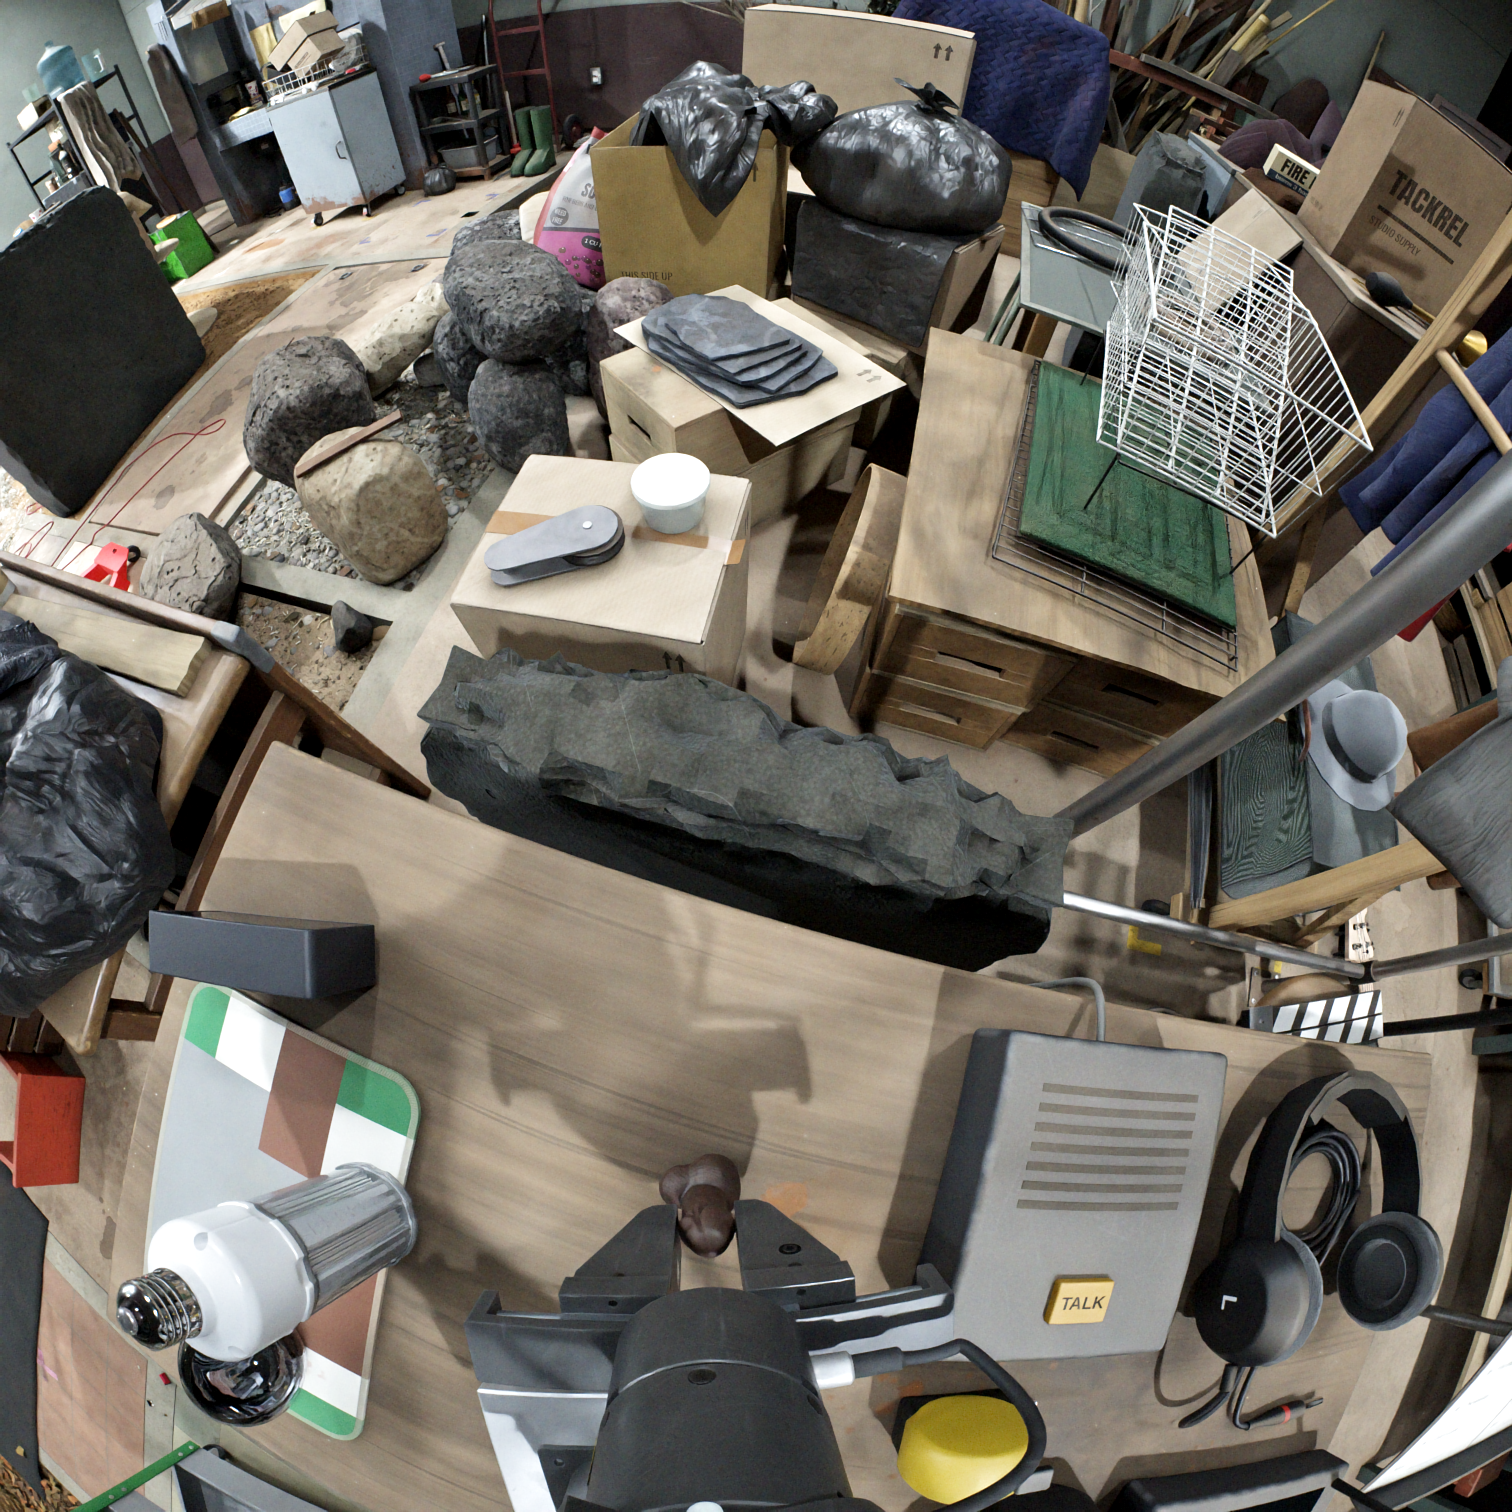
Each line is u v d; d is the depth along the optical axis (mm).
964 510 864
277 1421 174
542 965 302
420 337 1511
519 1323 132
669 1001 298
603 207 1197
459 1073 278
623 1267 173
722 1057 288
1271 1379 186
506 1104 274
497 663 481
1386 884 606
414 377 1808
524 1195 255
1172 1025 291
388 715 1284
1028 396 967
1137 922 839
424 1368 208
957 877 408
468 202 2521
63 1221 719
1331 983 568
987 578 815
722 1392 93
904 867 418
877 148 940
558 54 2339
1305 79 1229
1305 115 1400
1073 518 822
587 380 1635
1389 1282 172
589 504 943
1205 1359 203
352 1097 265
